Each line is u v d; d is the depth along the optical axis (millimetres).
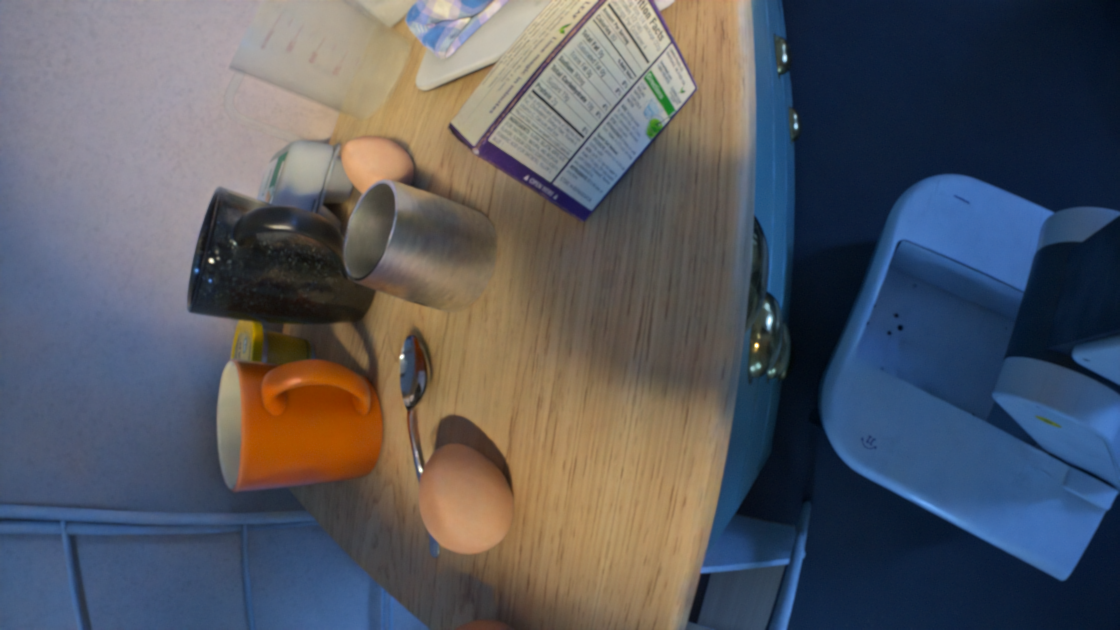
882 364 622
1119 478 213
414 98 309
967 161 709
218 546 324
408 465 231
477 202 234
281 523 360
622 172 177
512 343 200
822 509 796
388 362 257
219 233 175
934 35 757
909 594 631
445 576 201
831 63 930
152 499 268
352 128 376
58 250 195
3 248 152
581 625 153
